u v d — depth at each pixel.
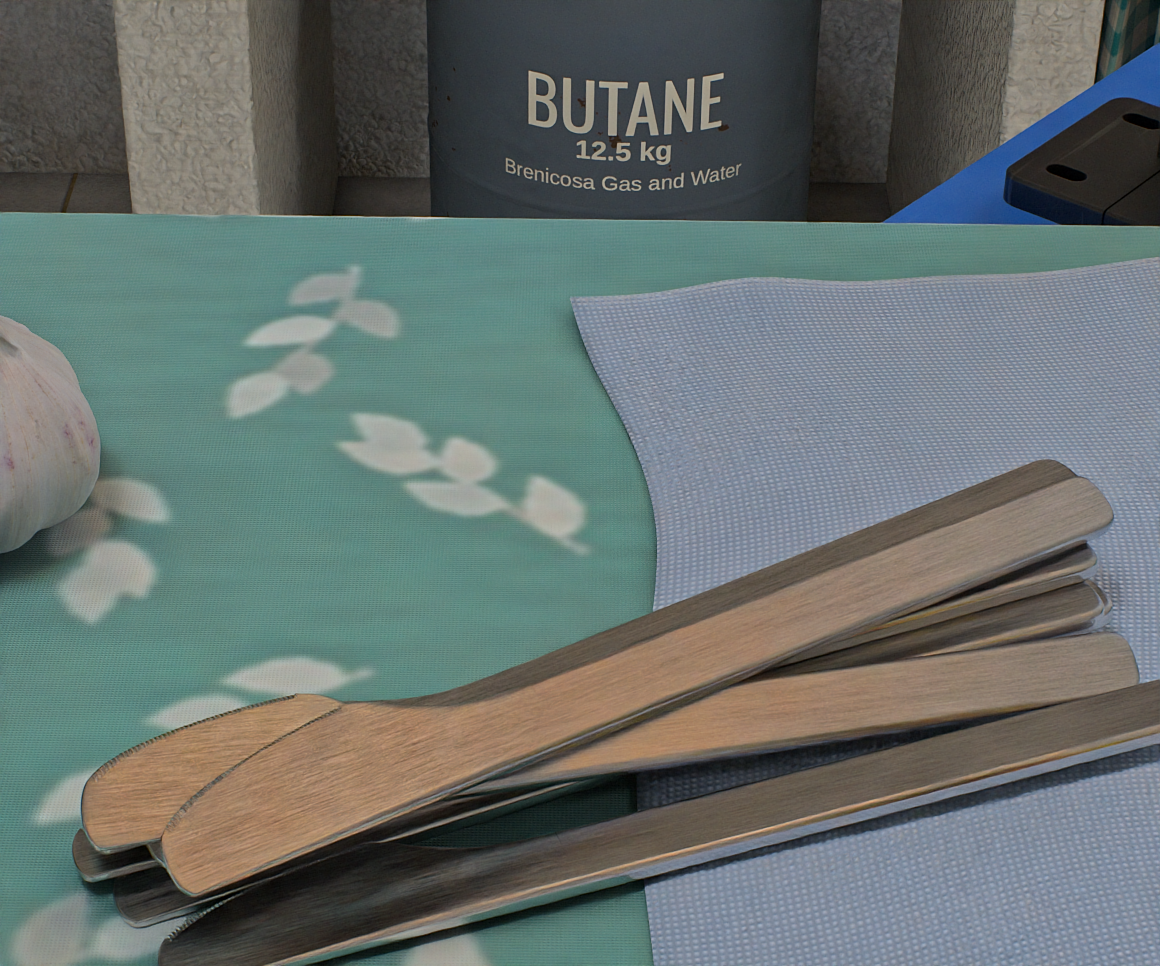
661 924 0.481
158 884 0.486
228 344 0.640
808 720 0.507
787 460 0.599
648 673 0.499
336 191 2.564
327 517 0.583
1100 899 0.488
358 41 2.510
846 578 0.521
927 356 0.639
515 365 0.634
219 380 0.627
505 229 0.687
